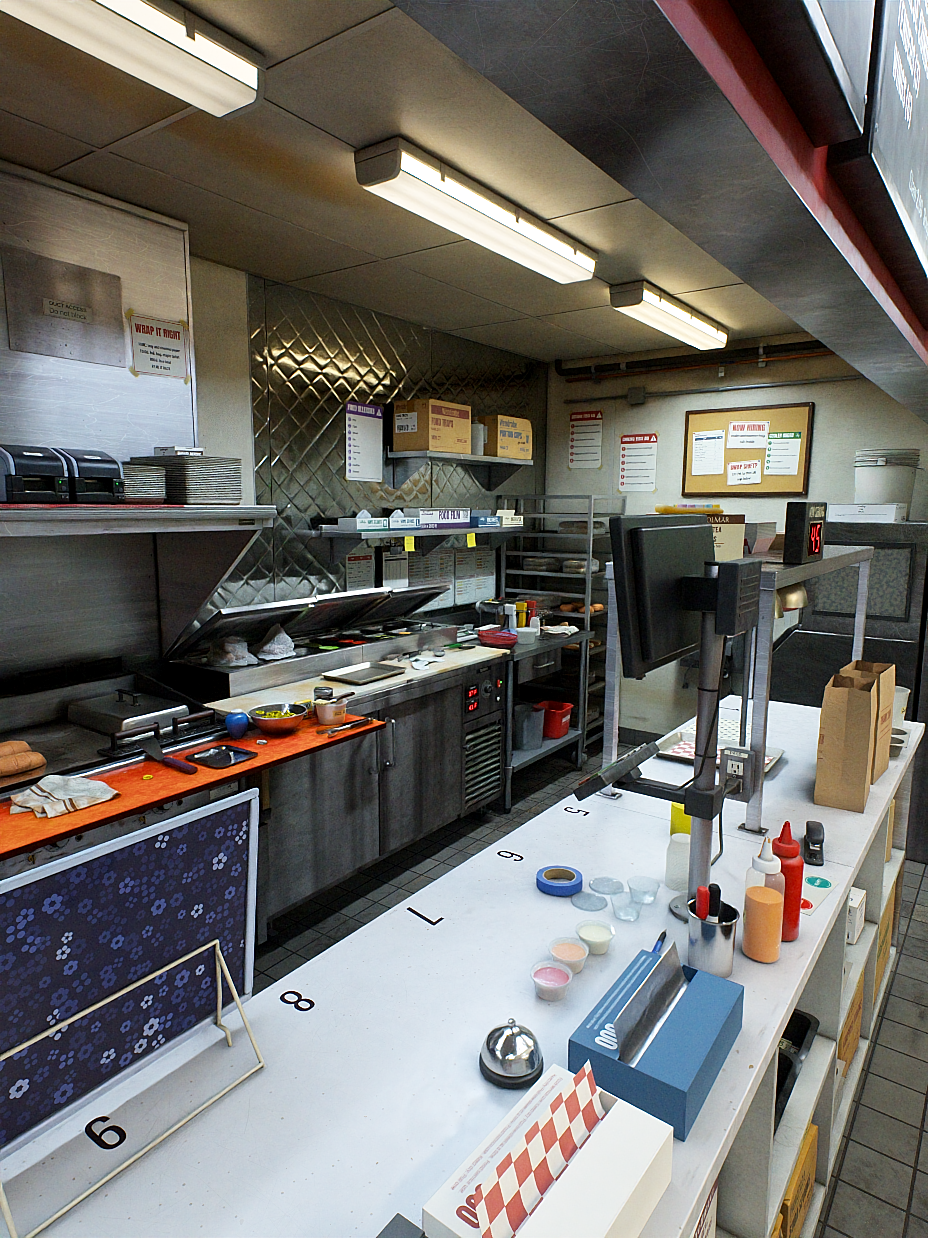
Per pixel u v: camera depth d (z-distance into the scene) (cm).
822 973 176.3
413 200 233.9
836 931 173.4
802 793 201.4
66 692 281.0
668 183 72.4
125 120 207.8
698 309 402.8
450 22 48.6
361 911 325.4
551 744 464.2
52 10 146.4
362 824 325.9
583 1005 115.9
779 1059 158.1
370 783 327.6
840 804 191.3
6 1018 83.8
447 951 129.5
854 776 189.3
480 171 237.1
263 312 350.4
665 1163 84.6
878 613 376.8
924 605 374.9
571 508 557.7
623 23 48.6
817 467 459.4
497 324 437.4
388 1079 101.0
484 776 403.1
